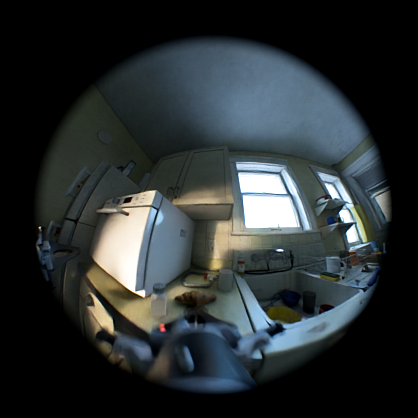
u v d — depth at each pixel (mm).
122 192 495
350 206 577
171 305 190
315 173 842
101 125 391
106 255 209
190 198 523
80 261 188
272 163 988
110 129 512
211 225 785
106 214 293
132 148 932
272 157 1021
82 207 233
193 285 334
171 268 358
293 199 860
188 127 891
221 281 337
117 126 578
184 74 308
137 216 253
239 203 816
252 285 435
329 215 602
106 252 215
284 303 301
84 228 239
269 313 221
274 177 1209
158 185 644
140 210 261
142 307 145
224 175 572
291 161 1012
